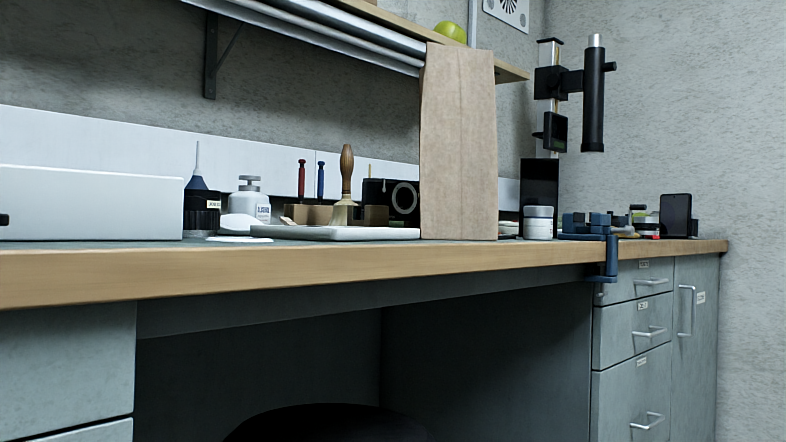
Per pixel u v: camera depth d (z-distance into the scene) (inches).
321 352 52.56
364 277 23.89
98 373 16.93
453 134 34.63
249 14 40.63
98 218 20.49
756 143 71.01
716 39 74.00
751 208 71.17
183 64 44.74
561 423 46.64
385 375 58.05
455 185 34.76
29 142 35.31
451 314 53.38
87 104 39.57
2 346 15.12
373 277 24.30
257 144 47.66
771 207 69.89
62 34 38.33
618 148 81.29
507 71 62.17
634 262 50.12
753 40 71.46
